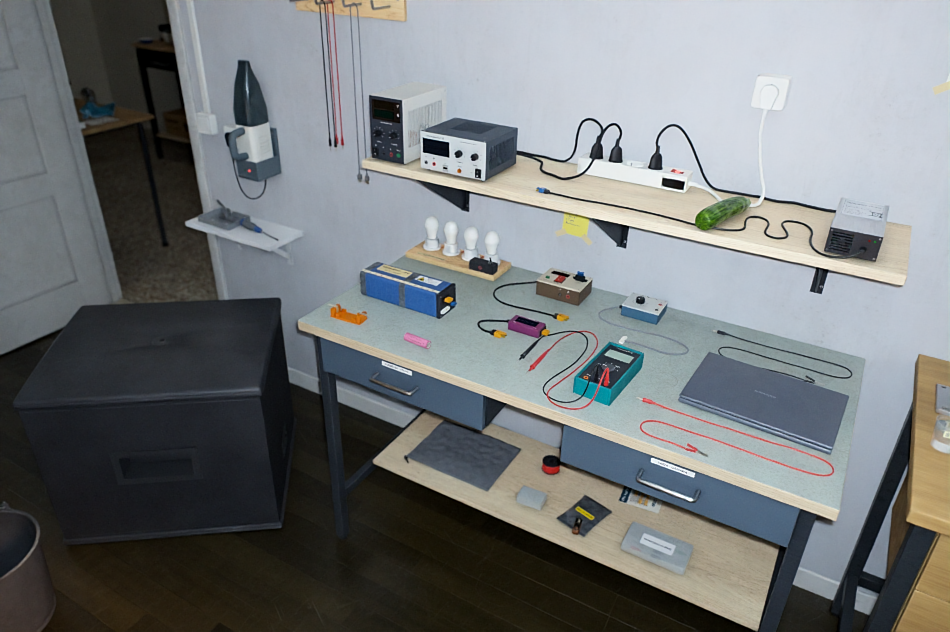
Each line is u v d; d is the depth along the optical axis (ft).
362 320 6.028
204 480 6.992
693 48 5.421
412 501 7.849
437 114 6.349
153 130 17.938
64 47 18.665
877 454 6.022
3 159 9.517
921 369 5.301
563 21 5.836
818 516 6.551
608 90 5.886
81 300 10.985
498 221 6.975
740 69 5.317
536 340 5.799
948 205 5.008
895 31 4.745
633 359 5.398
